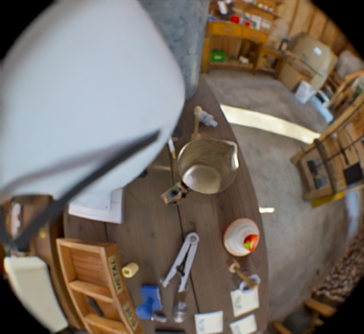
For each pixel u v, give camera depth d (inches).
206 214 9.13
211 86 57.62
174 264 7.36
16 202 5.51
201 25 5.52
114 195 9.39
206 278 7.14
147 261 7.87
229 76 62.50
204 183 10.01
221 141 6.54
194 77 10.89
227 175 8.44
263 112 49.78
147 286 6.62
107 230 8.82
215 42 59.33
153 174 10.55
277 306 17.60
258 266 7.04
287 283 21.68
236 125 46.78
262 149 42.27
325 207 30.25
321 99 61.93
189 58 8.13
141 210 9.46
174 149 11.33
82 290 4.79
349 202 26.79
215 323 4.88
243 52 60.82
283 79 60.08
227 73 64.15
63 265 5.56
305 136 44.27
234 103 51.96
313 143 26.32
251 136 44.60
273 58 65.02
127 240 8.53
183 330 4.61
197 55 8.44
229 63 60.55
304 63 42.15
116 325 3.89
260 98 54.03
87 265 7.08
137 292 6.64
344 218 24.71
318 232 27.00
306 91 45.40
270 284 23.34
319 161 34.07
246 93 55.38
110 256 6.86
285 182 36.86
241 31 34.47
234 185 9.84
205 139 6.69
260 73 67.10
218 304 5.95
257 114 49.19
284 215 32.56
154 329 4.68
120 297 5.31
